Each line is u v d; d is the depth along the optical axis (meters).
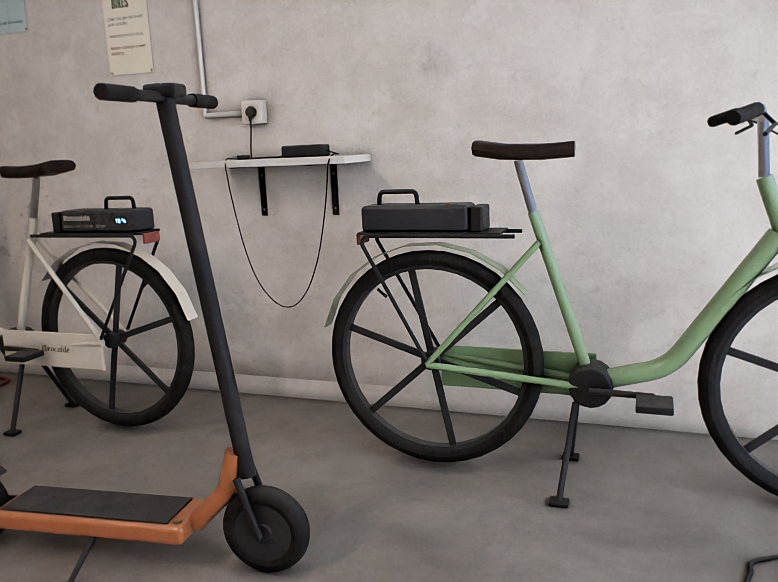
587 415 2.491
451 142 2.465
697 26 2.139
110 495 1.828
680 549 1.720
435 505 1.982
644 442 2.321
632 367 1.949
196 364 3.033
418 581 1.643
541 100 2.335
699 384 1.896
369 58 2.507
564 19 2.262
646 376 1.929
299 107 2.635
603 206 2.334
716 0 2.108
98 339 2.515
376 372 2.744
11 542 1.893
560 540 1.782
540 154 1.904
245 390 2.972
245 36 2.653
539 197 2.399
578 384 1.978
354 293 2.182
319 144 2.473
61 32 2.934
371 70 2.513
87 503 1.792
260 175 2.743
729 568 1.636
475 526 1.865
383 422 2.261
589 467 2.165
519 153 1.896
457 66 2.407
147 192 2.944
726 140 2.172
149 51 2.805
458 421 2.567
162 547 1.835
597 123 2.290
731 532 1.782
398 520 1.912
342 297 2.730
